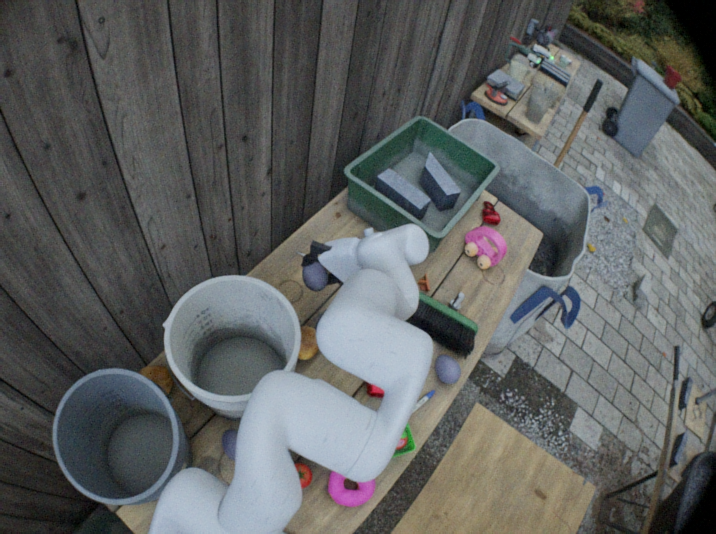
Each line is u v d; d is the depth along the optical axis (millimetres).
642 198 2740
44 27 358
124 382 727
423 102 1588
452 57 1538
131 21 459
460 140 1255
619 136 3131
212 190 876
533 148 2069
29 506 909
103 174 604
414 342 463
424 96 1555
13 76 367
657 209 2640
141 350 1017
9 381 643
